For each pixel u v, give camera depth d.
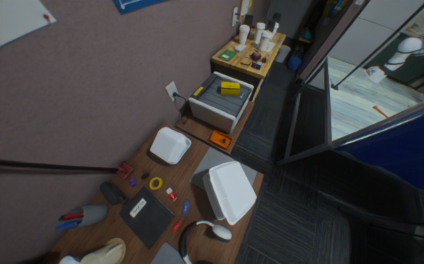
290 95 1.898
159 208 0.450
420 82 1.990
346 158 1.376
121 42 0.334
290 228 1.010
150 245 0.391
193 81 0.786
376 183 1.229
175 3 0.421
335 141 0.620
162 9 0.391
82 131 0.344
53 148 0.293
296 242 0.958
